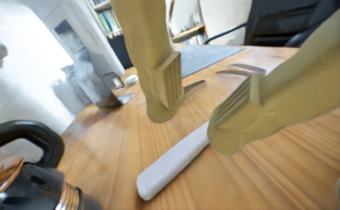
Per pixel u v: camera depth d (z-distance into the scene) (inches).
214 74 13.54
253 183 4.69
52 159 5.28
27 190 3.63
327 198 3.75
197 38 82.53
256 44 30.92
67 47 14.57
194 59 20.70
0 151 10.84
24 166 4.03
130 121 11.95
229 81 11.23
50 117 16.67
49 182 4.24
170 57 2.44
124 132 10.78
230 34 93.69
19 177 3.70
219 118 2.69
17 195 3.39
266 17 26.98
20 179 3.69
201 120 8.48
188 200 5.01
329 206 3.62
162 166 6.17
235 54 16.05
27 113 14.23
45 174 4.31
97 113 17.12
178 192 5.38
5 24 16.60
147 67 2.25
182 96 3.41
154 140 8.58
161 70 2.14
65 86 21.99
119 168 7.70
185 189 5.38
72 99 22.18
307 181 4.20
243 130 2.28
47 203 3.81
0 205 3.07
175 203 5.09
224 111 2.51
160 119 2.89
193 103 10.50
